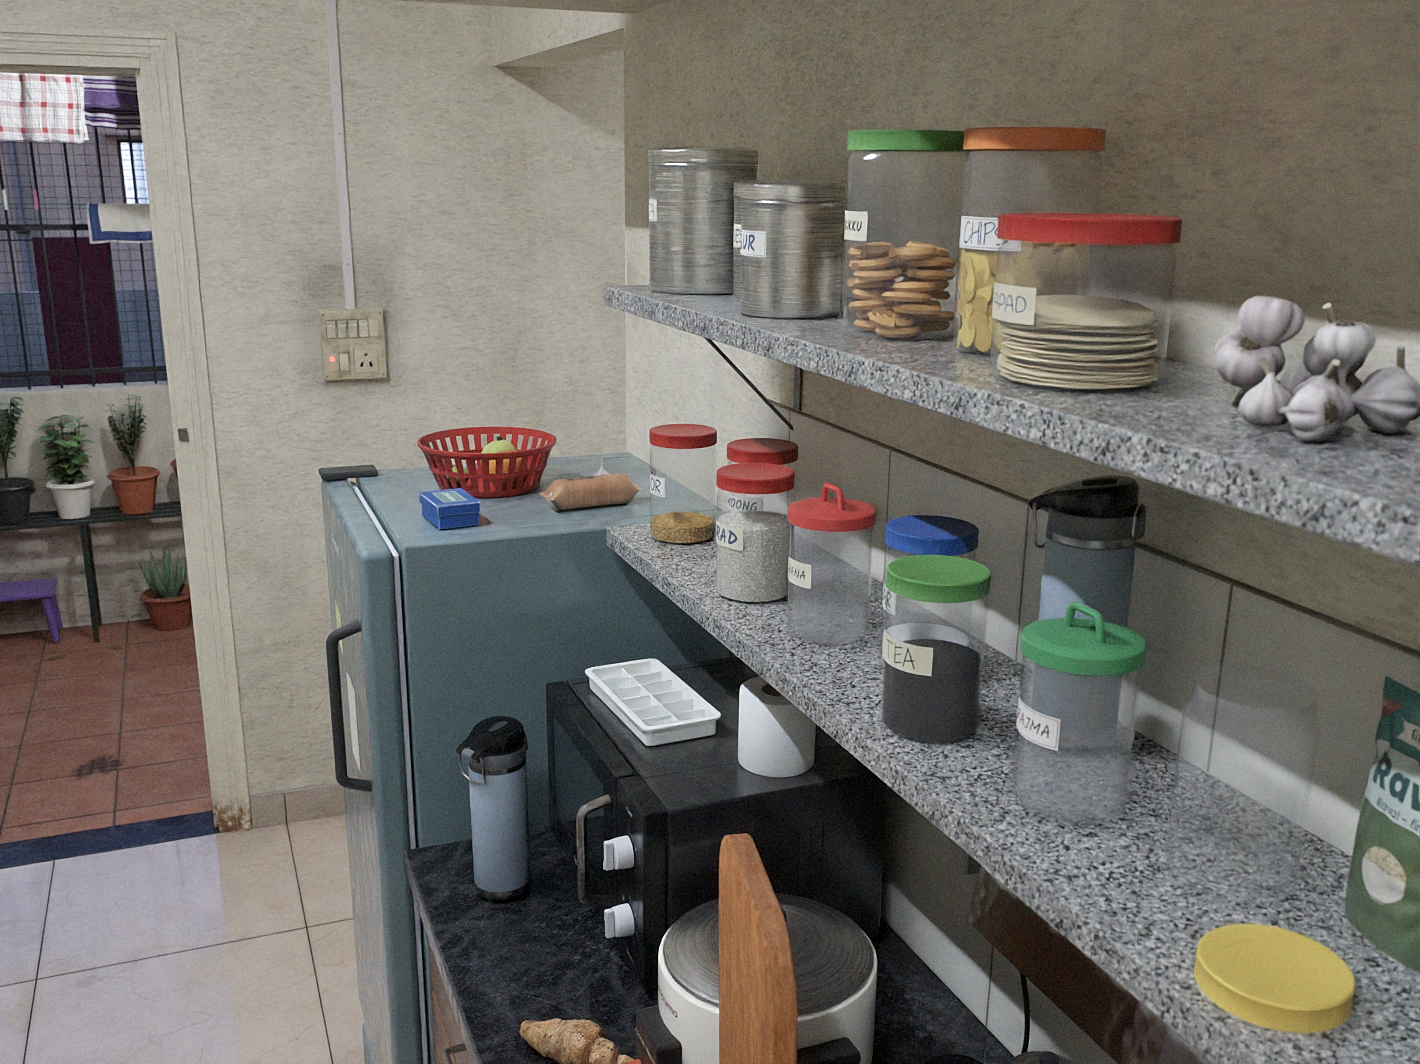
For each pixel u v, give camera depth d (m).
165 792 3.975
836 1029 1.364
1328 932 0.939
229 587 3.566
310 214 3.394
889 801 1.767
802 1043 1.349
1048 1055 1.276
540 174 3.589
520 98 3.516
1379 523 0.683
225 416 3.446
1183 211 1.166
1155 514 1.238
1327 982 0.851
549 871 1.934
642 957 1.624
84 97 4.246
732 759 1.709
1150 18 1.181
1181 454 0.814
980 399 1.014
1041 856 1.038
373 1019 2.418
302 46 3.284
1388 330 0.980
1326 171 1.019
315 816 3.822
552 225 3.638
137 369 5.269
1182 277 1.175
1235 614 1.140
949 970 1.660
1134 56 1.205
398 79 3.389
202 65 3.212
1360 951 0.916
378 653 1.967
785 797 1.633
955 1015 1.614
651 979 1.631
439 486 2.257
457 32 3.412
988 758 1.211
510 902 1.851
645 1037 1.421
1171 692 1.226
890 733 1.262
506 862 1.829
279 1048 2.830
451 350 3.624
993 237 1.157
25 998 2.990
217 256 3.337
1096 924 0.945
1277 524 1.099
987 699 1.346
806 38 1.802
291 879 3.500
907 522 1.402
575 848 1.887
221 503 3.500
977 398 1.018
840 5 1.705
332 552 2.295
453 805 2.080
